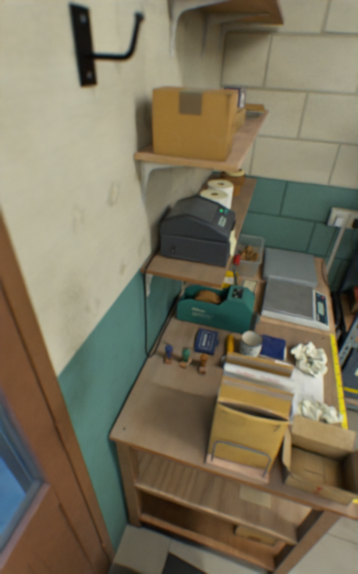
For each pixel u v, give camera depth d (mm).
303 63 1333
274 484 815
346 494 707
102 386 811
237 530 1228
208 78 1227
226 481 1115
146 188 834
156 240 1001
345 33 1243
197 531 1268
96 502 942
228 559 1300
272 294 1394
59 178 485
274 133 1513
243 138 895
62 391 620
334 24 1236
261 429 728
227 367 756
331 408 968
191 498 1068
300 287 1446
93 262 638
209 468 841
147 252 941
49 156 454
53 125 449
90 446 812
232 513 1037
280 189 1653
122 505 1244
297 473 834
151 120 778
